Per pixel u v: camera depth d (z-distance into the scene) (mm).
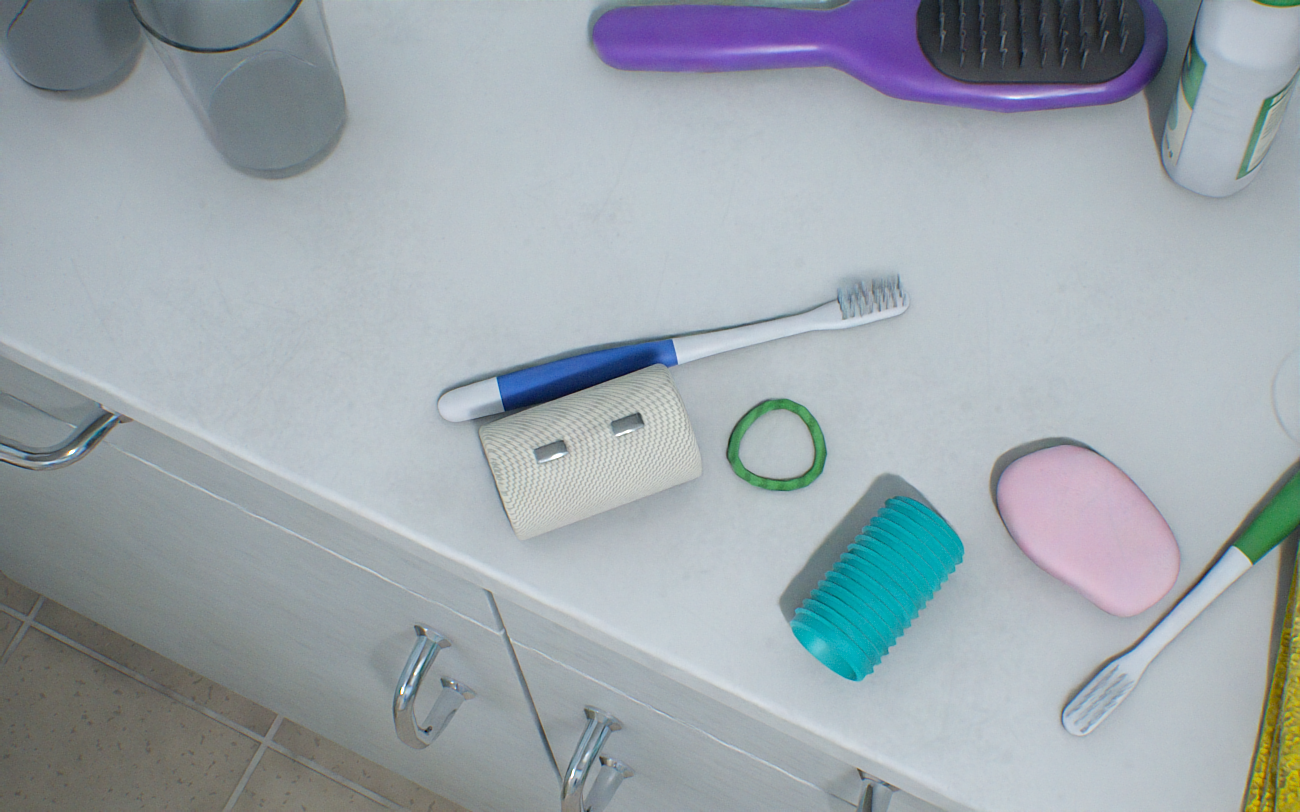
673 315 992
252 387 989
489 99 1031
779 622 944
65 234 1017
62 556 1553
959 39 1006
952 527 955
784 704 933
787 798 1161
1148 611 940
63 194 1023
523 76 1034
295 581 1265
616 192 1013
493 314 996
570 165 1018
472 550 960
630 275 999
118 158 1028
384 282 1003
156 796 1750
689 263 1000
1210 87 925
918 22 1012
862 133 1018
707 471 968
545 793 1472
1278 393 969
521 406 975
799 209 1007
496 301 998
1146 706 927
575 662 1121
